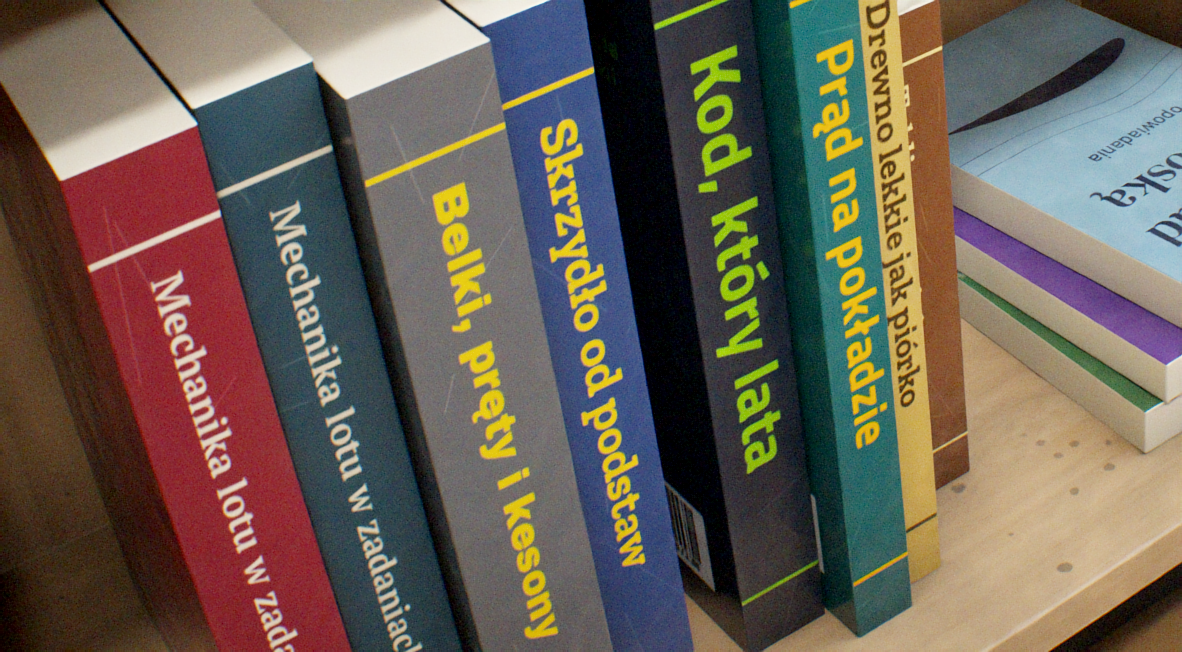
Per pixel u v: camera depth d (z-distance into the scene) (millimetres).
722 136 512
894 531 583
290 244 440
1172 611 681
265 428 442
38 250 490
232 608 451
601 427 509
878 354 553
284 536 455
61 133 408
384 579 488
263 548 452
